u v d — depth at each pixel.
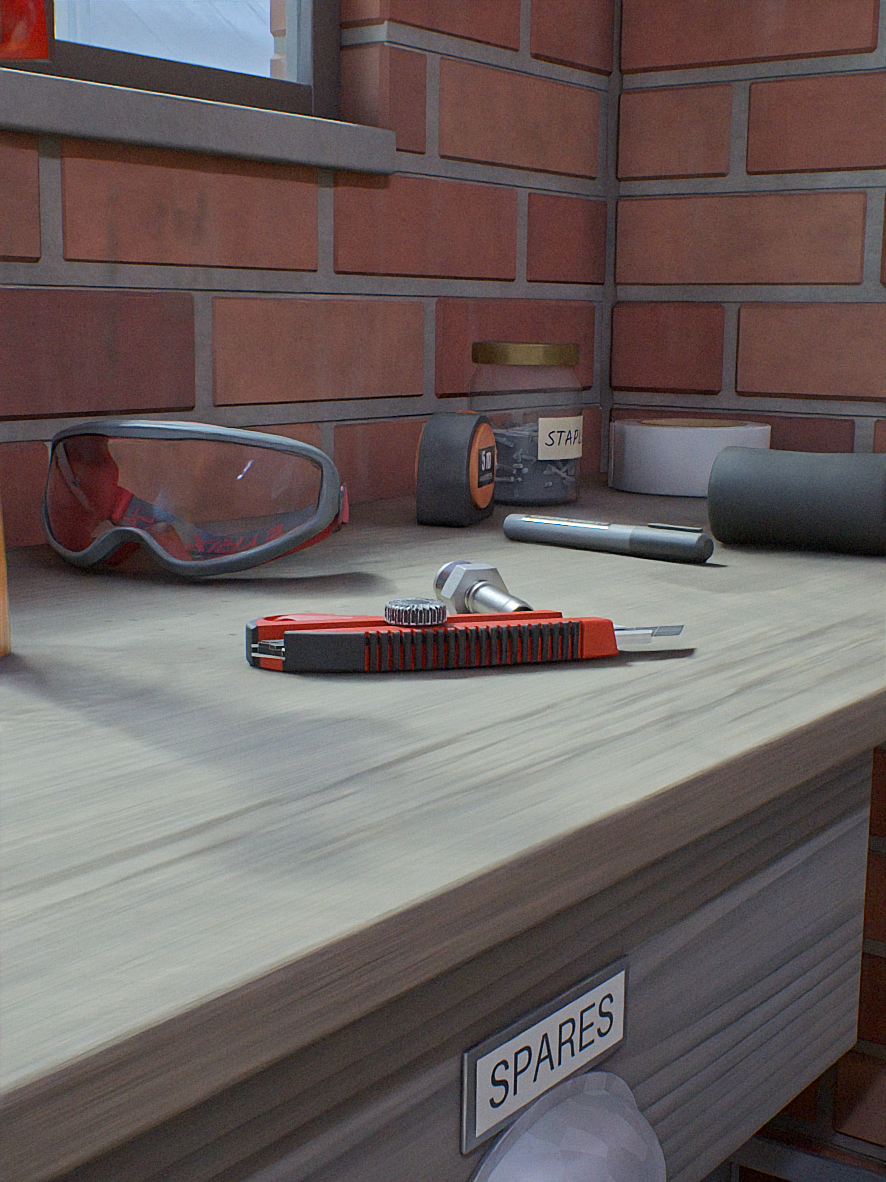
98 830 0.401
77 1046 0.283
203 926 0.339
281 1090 0.355
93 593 0.737
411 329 1.158
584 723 0.513
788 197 1.250
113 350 0.935
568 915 0.447
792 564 0.851
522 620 0.600
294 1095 0.359
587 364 1.350
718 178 1.284
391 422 1.153
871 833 1.276
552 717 0.520
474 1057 0.413
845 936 0.618
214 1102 0.338
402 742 0.487
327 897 0.357
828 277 1.239
